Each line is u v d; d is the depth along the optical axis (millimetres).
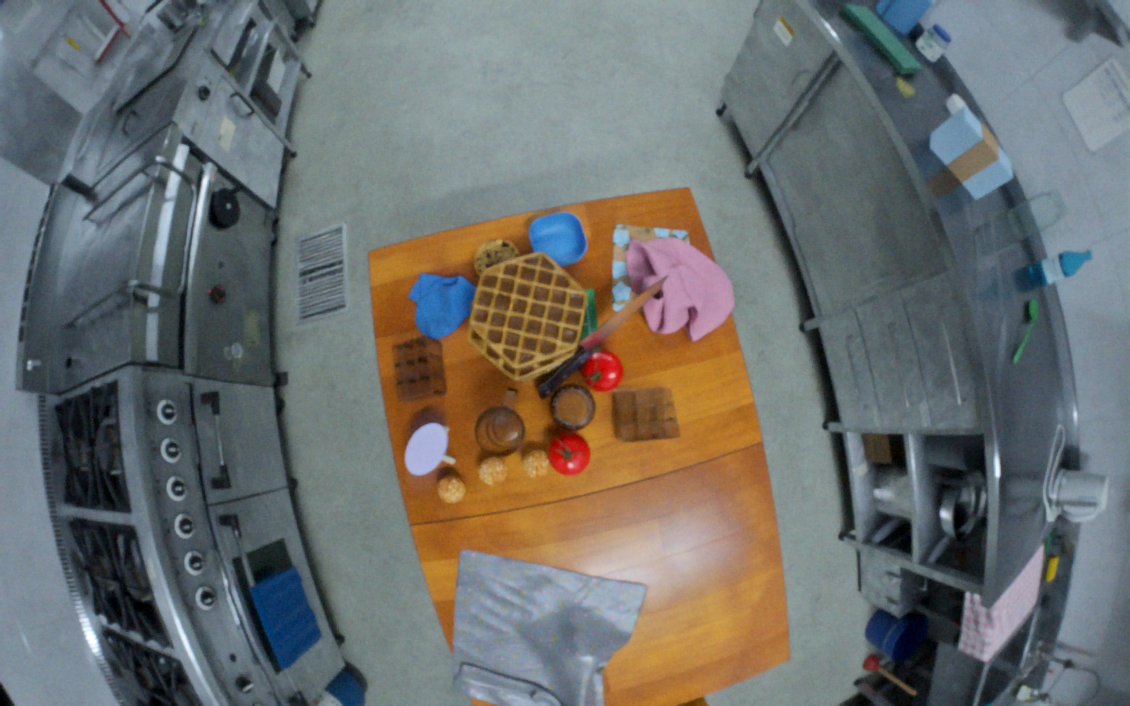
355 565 1269
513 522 640
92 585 398
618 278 729
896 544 1194
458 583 609
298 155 1617
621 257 737
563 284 620
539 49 1788
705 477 668
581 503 652
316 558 1259
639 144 1677
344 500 1322
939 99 810
